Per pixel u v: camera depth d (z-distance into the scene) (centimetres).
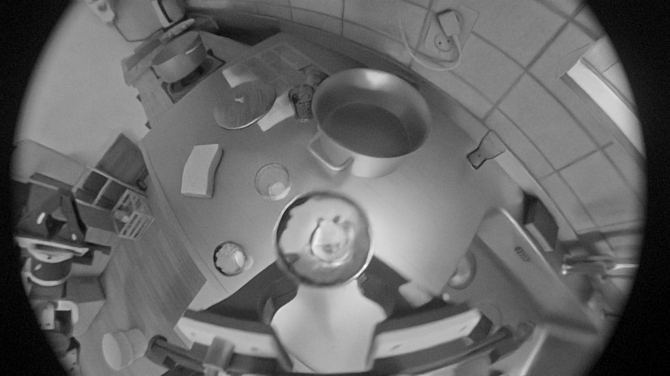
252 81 41.2
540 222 26.2
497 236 36.5
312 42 47.8
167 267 104.0
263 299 8.8
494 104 27.3
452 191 32.1
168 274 102.3
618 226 13.9
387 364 5.2
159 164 35.0
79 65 44.9
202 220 30.8
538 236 26.4
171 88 48.0
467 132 36.1
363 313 25.9
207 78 44.2
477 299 41.7
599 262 15.9
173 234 112.3
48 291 9.4
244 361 5.3
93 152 78.9
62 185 62.0
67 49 35.7
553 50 12.3
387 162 26.9
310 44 47.4
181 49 45.1
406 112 34.1
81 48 41.1
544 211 26.9
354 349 23.8
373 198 31.9
